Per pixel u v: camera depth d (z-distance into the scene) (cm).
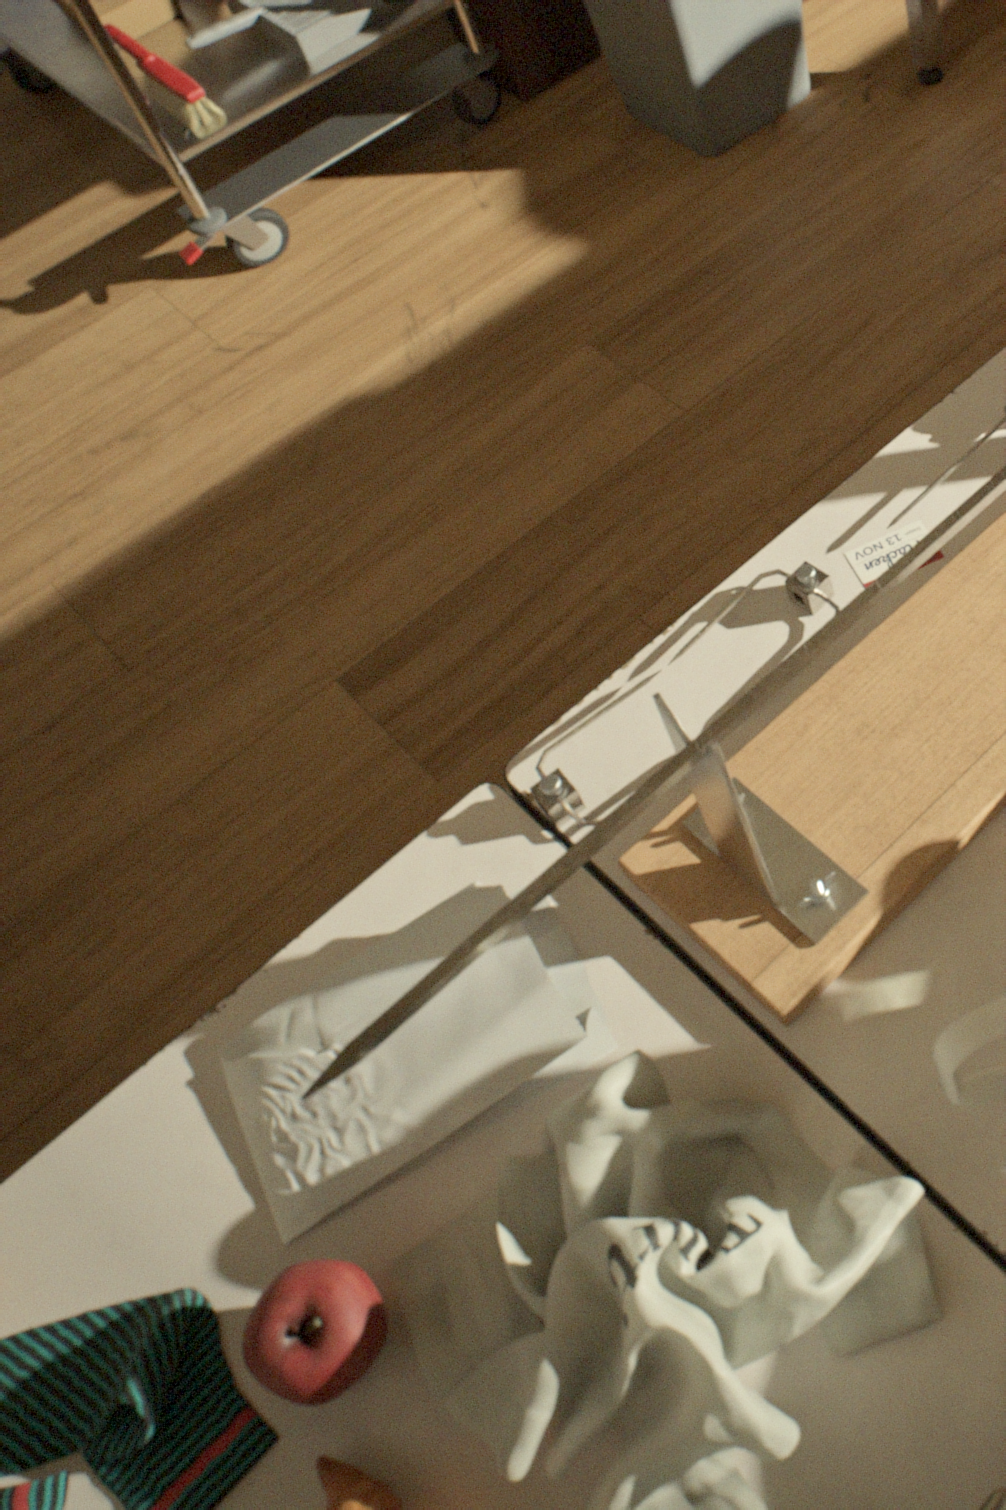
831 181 258.5
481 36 276.4
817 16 289.7
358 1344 78.2
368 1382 81.6
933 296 238.3
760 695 85.0
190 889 186.1
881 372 229.1
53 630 214.1
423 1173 88.2
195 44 249.1
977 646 104.7
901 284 240.7
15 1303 86.0
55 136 290.7
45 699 206.6
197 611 213.5
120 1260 86.9
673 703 106.7
